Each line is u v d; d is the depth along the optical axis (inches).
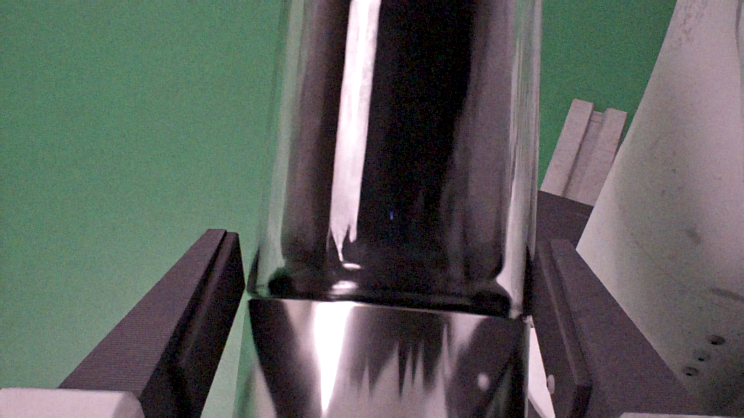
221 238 3.91
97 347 3.02
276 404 3.49
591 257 10.02
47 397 2.60
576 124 17.60
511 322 3.69
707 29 6.64
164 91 21.39
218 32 22.84
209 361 3.47
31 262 18.04
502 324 3.62
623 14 22.16
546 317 3.60
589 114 17.77
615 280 9.27
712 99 6.78
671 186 7.39
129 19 23.50
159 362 2.95
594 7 22.44
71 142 20.40
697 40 6.76
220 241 3.89
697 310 8.16
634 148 8.08
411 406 3.30
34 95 21.64
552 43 21.59
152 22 23.33
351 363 3.35
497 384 3.55
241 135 20.15
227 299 3.80
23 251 18.25
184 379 3.09
